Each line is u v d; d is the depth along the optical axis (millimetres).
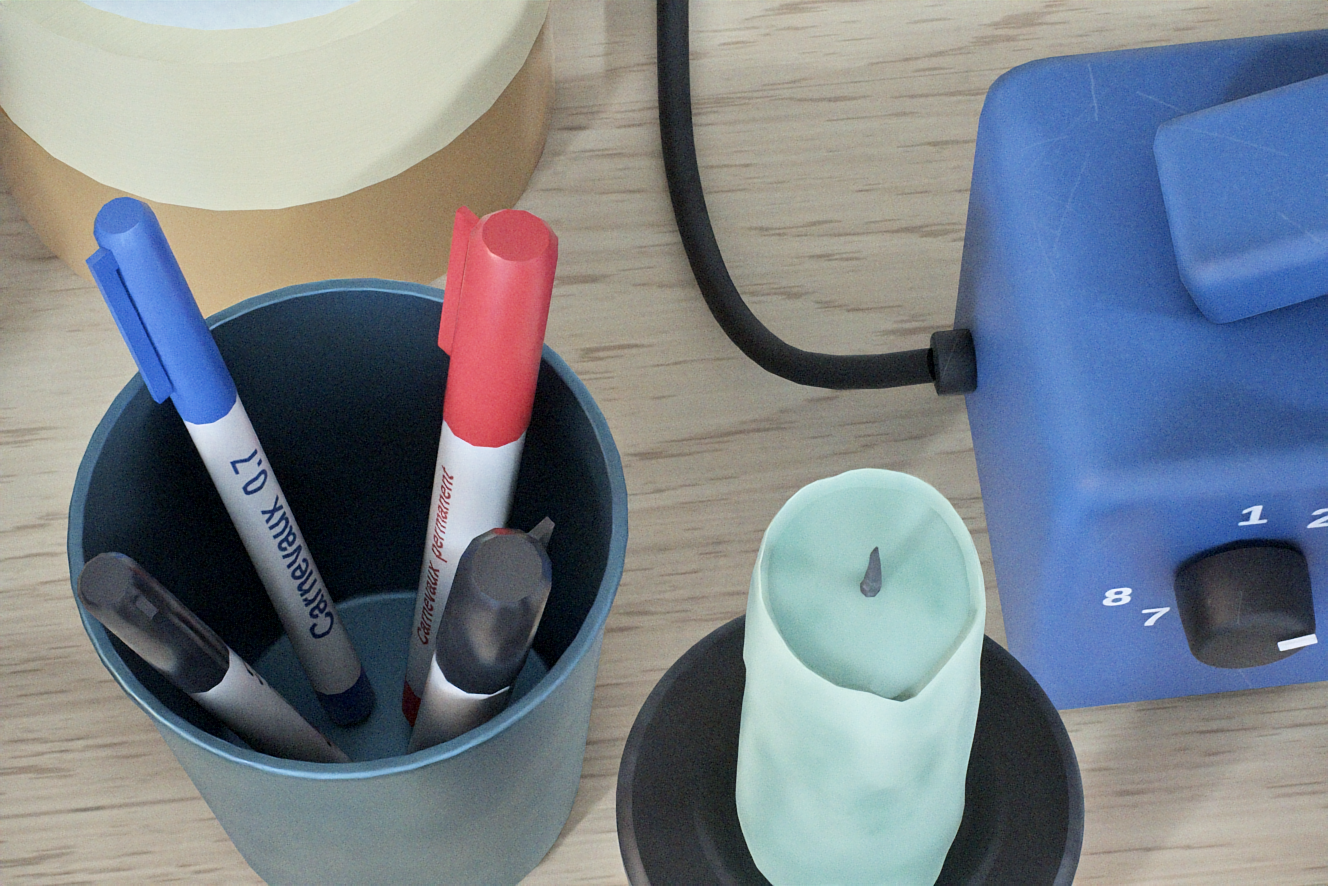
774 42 707
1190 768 636
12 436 668
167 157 620
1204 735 639
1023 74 589
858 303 680
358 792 541
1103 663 611
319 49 594
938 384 636
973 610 388
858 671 385
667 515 659
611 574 544
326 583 641
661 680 451
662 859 439
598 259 685
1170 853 628
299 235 648
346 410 596
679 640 648
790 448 666
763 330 660
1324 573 588
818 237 687
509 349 537
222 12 590
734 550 656
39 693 644
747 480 663
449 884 600
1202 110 561
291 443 600
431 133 634
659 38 702
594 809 633
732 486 662
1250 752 637
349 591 646
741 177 693
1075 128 582
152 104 605
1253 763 636
